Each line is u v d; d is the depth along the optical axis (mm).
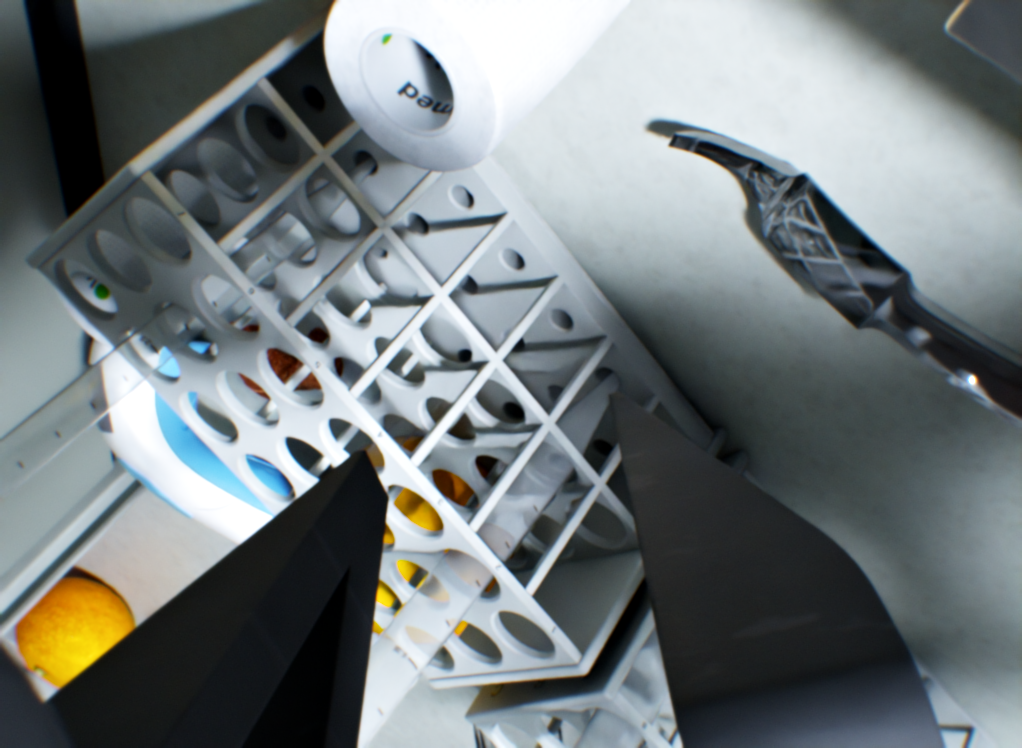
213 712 129
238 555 155
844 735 99
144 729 123
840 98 305
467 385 345
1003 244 309
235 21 395
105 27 429
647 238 366
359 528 172
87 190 503
